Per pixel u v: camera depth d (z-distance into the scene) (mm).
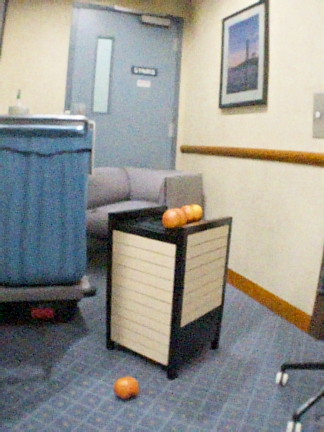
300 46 1842
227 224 1568
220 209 2732
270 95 2134
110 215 1525
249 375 1468
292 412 1206
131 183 2947
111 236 1534
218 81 2699
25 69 2726
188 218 1527
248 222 2401
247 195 2407
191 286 1416
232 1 2436
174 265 1359
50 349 1582
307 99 1838
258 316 2067
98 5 2810
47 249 1642
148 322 1464
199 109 3001
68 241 1663
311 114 1819
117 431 1099
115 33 2917
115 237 1523
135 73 3046
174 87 3198
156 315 1434
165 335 1417
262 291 2237
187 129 3220
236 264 2538
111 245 1540
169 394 1328
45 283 1696
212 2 2706
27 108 1826
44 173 1578
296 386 1374
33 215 1598
